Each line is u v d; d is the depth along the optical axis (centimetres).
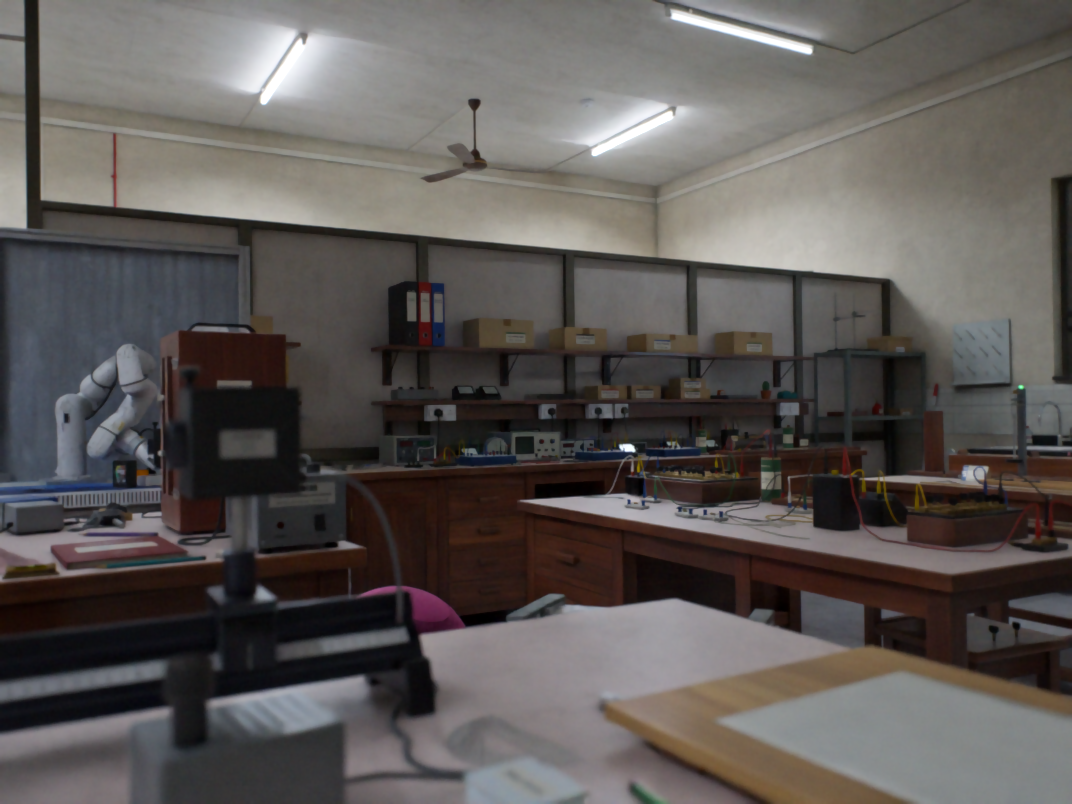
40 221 420.7
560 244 915.2
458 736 66.5
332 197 799.2
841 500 234.7
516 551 466.2
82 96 685.1
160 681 64.4
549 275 559.0
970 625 233.9
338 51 605.6
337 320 492.3
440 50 605.9
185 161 739.1
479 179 868.3
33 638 62.6
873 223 722.6
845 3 544.2
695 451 532.8
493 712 71.7
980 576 175.7
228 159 755.9
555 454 508.9
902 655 78.2
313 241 486.4
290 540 157.1
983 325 637.7
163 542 163.7
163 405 191.1
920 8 552.6
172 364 184.3
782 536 226.3
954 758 55.0
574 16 556.7
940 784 51.2
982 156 639.0
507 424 539.6
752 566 223.9
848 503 235.7
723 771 55.3
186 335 181.8
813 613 490.3
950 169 661.4
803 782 51.8
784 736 59.0
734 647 90.5
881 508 242.2
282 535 156.4
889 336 667.8
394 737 66.5
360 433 497.8
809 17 562.7
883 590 189.1
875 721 61.7
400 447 471.1
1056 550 199.2
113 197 712.3
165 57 612.7
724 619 102.7
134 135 719.0
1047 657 219.9
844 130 748.1
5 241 339.2
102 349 354.8
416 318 482.5
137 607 144.9
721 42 598.8
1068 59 585.7
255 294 470.9
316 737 48.9
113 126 710.8
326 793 49.2
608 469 494.9
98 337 354.1
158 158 729.0
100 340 354.5
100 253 354.9
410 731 67.7
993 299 632.3
